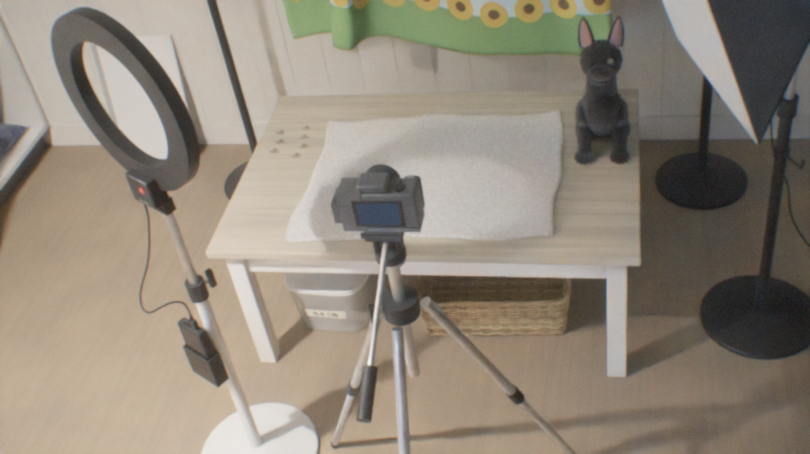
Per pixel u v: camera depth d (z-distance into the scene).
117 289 2.577
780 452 1.929
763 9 1.531
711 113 2.684
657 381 2.105
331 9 2.339
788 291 2.233
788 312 2.176
